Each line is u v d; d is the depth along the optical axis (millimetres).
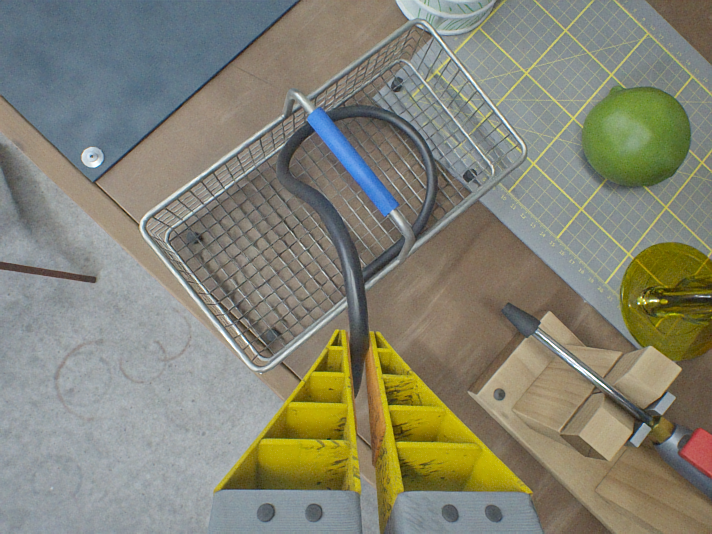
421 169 338
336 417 154
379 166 322
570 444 257
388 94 337
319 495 122
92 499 1106
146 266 308
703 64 373
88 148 306
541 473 329
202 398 1158
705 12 382
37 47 309
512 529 122
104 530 1103
